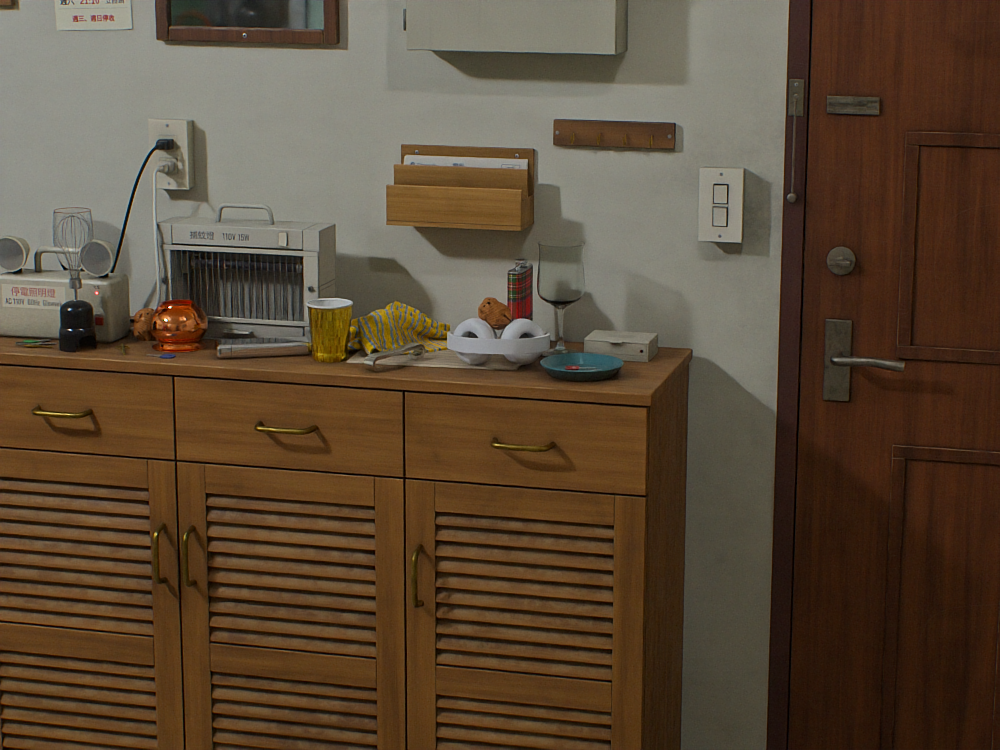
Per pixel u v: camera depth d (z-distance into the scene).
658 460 3.535
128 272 4.020
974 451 3.670
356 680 3.658
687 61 3.666
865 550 3.762
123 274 3.809
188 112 3.922
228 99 3.897
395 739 3.662
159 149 3.875
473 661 3.598
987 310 3.621
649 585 3.525
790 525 3.784
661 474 3.568
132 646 3.757
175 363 3.621
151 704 3.774
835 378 3.707
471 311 3.861
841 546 3.772
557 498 3.495
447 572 3.588
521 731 3.612
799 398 3.759
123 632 3.770
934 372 3.666
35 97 3.995
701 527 3.833
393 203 3.759
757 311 3.725
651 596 3.547
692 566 3.852
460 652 3.610
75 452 3.719
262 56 3.863
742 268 3.716
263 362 3.629
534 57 3.734
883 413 3.703
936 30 3.547
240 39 3.844
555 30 3.616
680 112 3.688
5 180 4.047
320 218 3.899
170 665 3.746
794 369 3.724
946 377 3.662
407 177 3.787
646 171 3.724
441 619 3.607
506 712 3.600
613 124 3.708
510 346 3.527
